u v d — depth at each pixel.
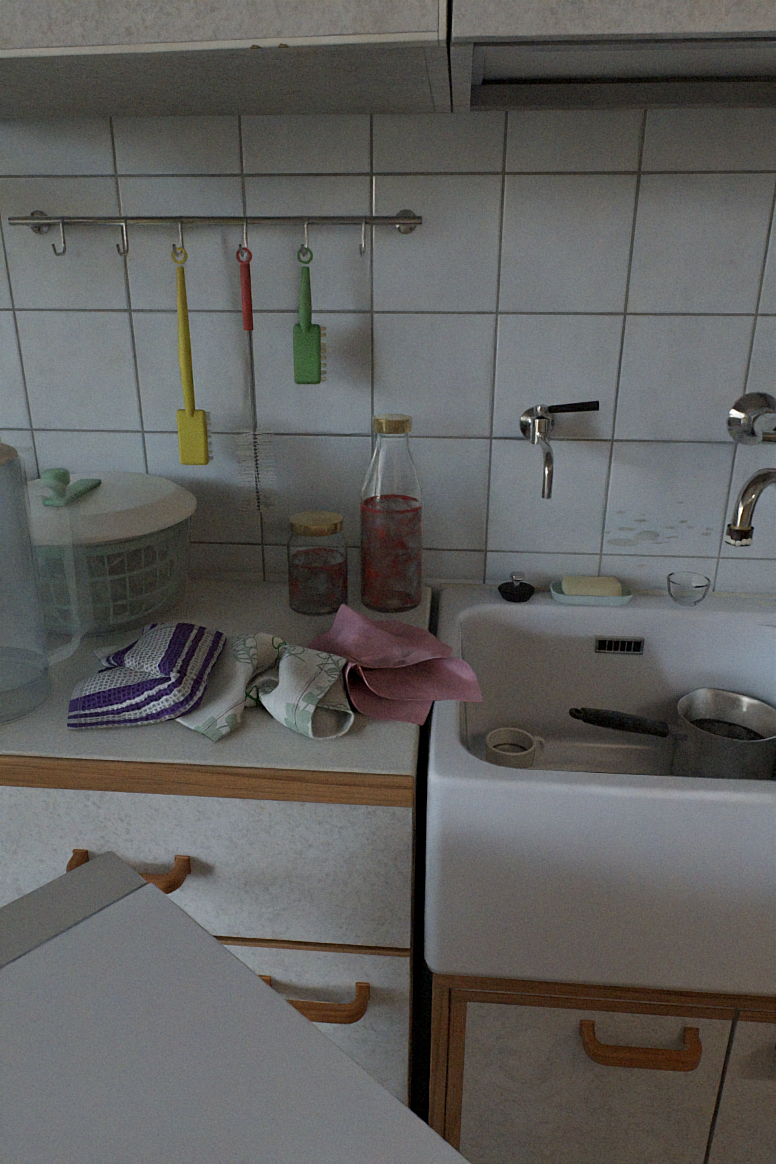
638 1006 0.789
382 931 0.784
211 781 0.714
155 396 1.056
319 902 0.778
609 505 1.058
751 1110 0.826
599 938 0.741
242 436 1.066
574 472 1.046
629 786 0.688
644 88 0.855
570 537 1.077
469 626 1.042
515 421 1.030
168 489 0.975
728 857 0.698
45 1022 0.455
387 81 0.755
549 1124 0.857
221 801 0.746
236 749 0.738
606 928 0.736
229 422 1.060
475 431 1.039
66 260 1.006
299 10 0.616
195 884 0.782
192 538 1.122
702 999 0.779
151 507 0.917
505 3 0.604
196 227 0.980
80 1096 0.415
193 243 0.986
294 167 0.948
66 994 0.473
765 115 0.891
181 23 0.626
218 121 0.937
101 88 0.788
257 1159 0.386
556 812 0.696
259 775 0.708
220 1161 0.385
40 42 0.638
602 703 1.076
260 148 0.944
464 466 1.055
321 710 0.779
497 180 0.935
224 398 1.050
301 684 0.780
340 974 0.807
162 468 1.090
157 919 0.527
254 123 0.935
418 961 1.041
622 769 1.054
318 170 0.947
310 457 1.068
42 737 0.756
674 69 0.824
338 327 1.007
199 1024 0.454
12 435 1.091
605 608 1.044
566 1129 0.858
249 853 0.764
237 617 1.013
